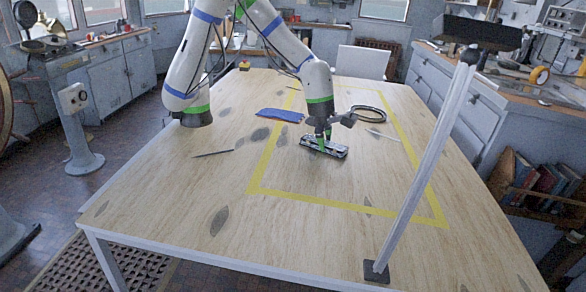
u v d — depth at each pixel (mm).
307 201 845
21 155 2762
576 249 1137
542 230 1233
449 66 1466
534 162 1056
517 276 597
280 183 918
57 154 2723
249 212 812
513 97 976
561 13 1241
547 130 958
